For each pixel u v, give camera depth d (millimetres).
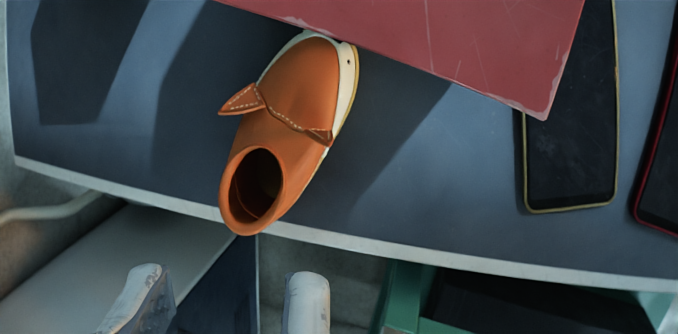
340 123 289
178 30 317
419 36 99
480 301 578
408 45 100
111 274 638
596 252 287
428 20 98
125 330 99
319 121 264
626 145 262
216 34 311
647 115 252
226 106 257
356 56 287
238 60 313
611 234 280
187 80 326
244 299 893
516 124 279
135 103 344
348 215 325
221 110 256
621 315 583
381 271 962
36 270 610
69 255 662
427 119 293
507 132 282
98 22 333
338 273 988
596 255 287
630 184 268
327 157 317
